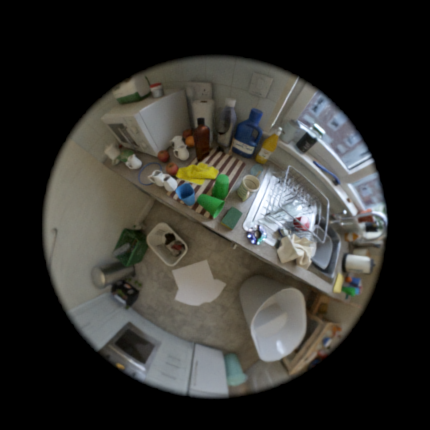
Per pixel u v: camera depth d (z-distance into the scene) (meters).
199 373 0.515
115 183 0.630
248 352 0.989
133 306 1.040
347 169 0.251
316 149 0.300
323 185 0.386
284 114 0.264
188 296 1.141
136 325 0.802
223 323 1.097
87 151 0.283
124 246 1.031
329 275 0.425
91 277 0.641
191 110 0.384
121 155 0.384
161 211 1.309
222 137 0.432
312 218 0.452
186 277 1.185
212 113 0.311
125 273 0.952
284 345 0.623
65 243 0.333
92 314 0.499
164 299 1.113
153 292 1.117
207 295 1.160
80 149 0.237
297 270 0.398
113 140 0.401
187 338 1.013
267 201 0.449
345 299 0.372
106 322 0.558
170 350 0.721
